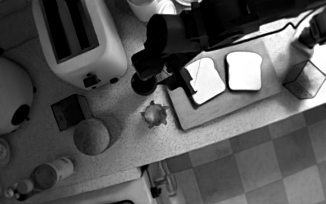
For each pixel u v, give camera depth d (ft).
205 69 2.041
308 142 4.993
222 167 5.009
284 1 0.888
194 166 5.024
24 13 2.223
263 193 4.947
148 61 1.263
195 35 1.069
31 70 2.182
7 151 2.106
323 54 2.128
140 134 2.120
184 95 2.074
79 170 2.111
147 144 2.113
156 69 1.263
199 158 5.033
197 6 1.075
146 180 2.291
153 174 2.769
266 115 2.105
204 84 2.033
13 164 2.127
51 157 2.124
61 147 2.128
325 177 4.929
